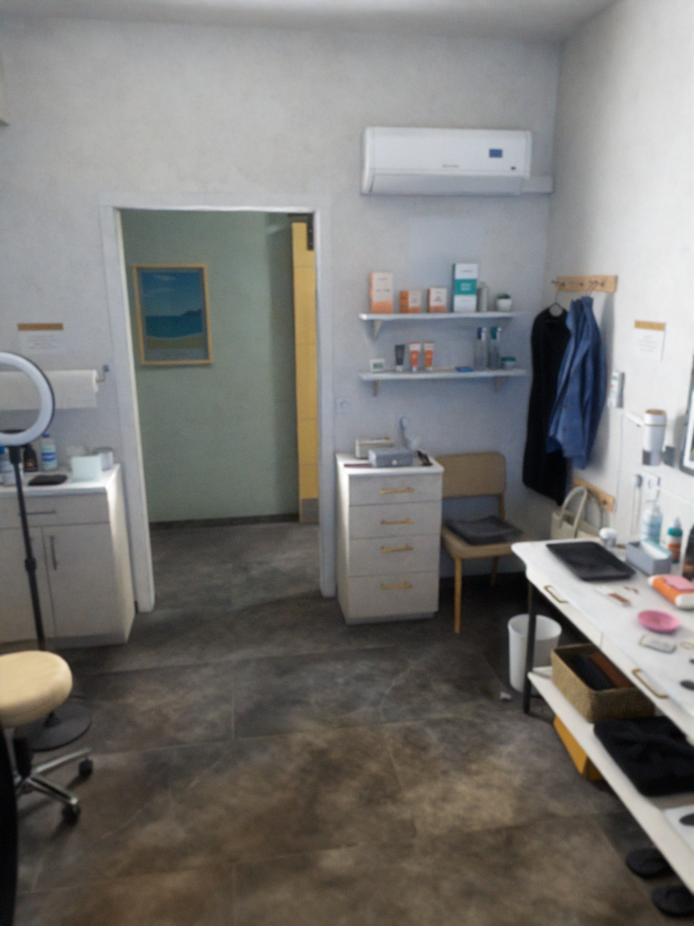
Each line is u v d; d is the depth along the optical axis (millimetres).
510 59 3324
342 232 3411
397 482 3366
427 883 2055
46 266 3236
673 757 2198
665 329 2640
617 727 2342
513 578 4084
